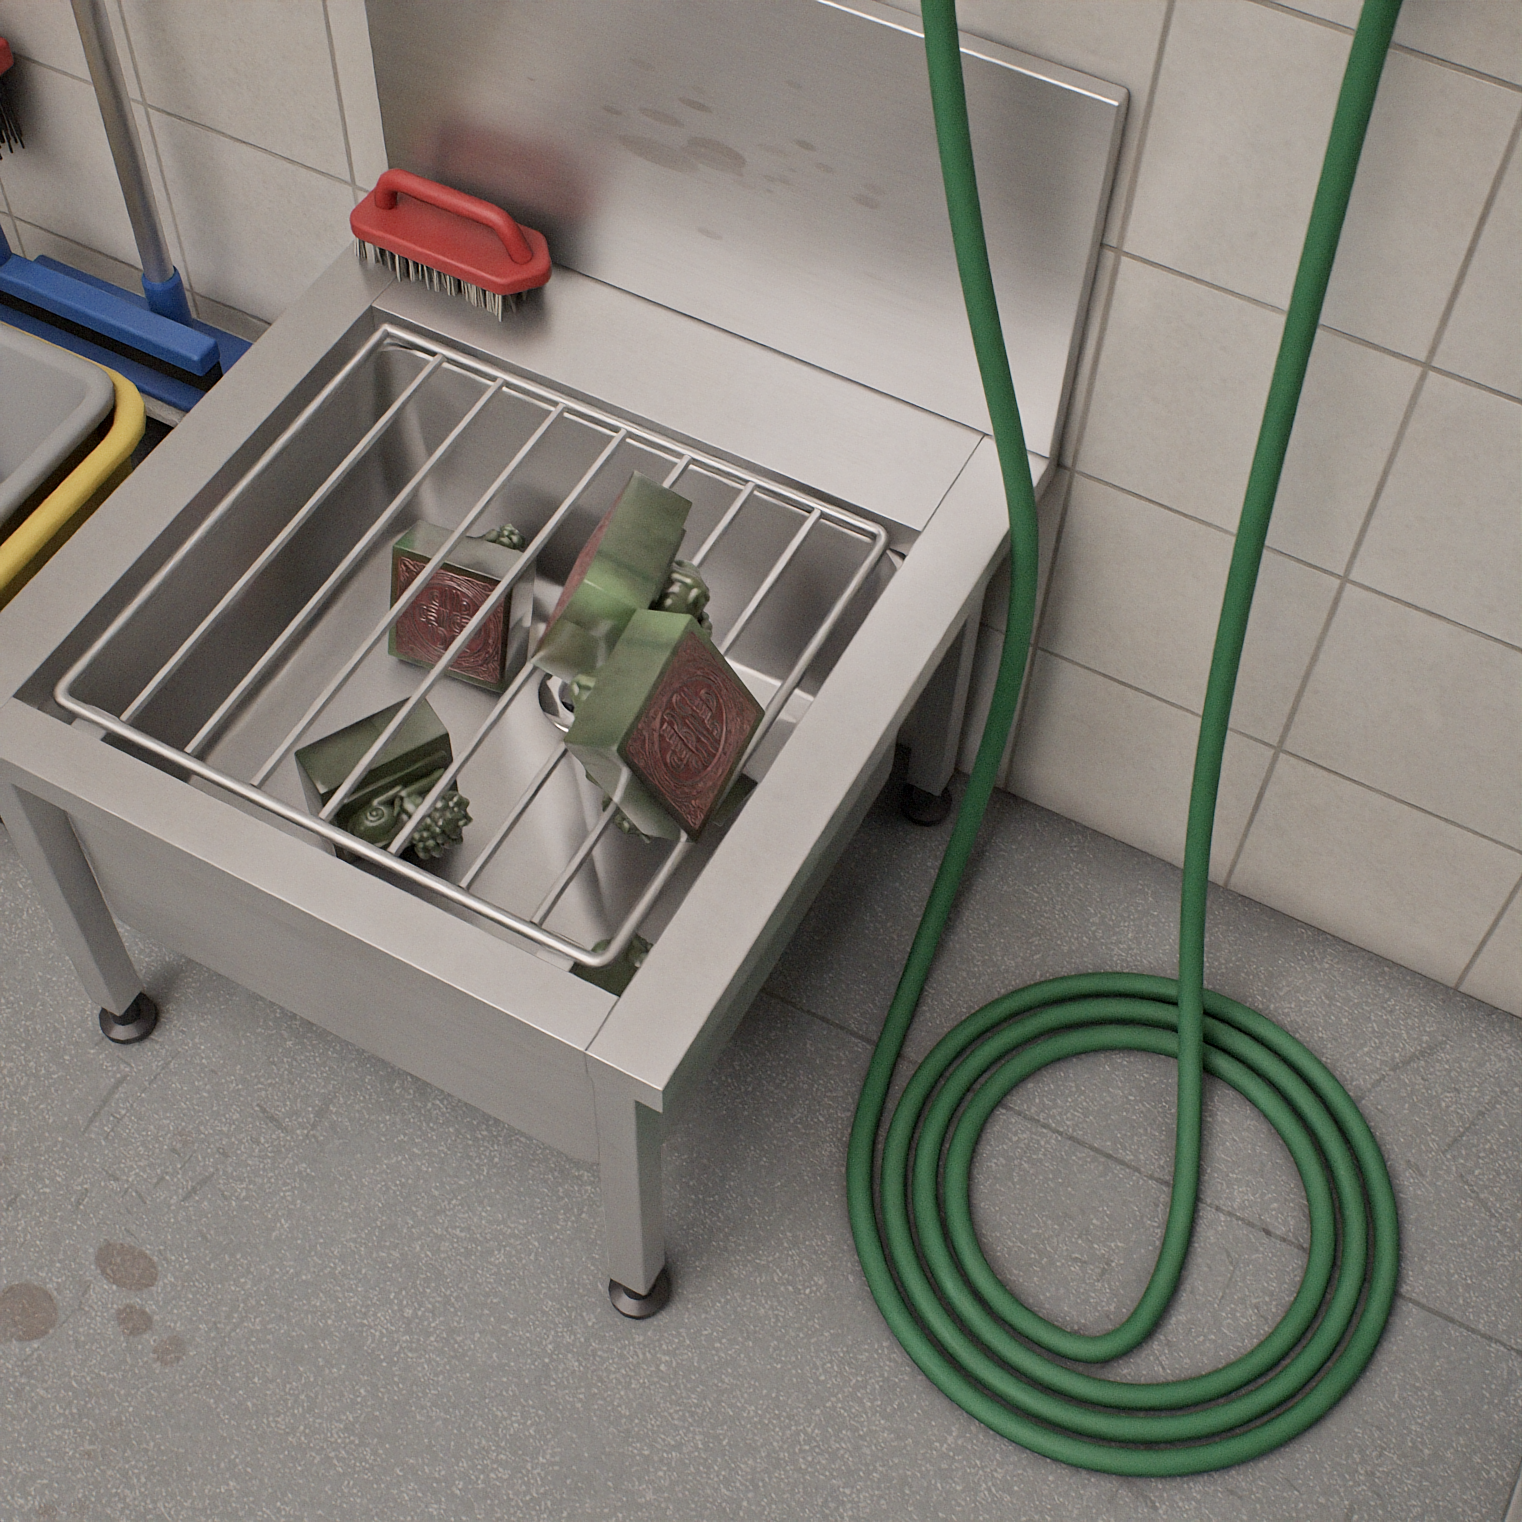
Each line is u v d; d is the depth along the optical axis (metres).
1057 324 1.369
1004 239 1.337
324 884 1.261
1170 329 1.350
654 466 1.517
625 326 1.530
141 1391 1.509
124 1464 1.479
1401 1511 1.482
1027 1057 1.655
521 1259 1.572
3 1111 1.628
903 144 1.319
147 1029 1.659
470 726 1.612
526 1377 1.522
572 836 1.559
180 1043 1.665
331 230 1.692
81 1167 1.604
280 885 1.260
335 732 1.486
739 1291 1.562
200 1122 1.627
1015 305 1.374
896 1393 1.522
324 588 1.391
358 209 1.535
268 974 1.446
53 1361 1.519
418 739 1.484
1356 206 1.214
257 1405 1.505
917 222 1.362
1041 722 1.722
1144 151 1.258
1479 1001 1.714
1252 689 1.568
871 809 1.804
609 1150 1.329
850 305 1.447
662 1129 1.411
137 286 1.887
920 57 1.263
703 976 1.233
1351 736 1.553
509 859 1.546
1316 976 1.724
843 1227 1.593
